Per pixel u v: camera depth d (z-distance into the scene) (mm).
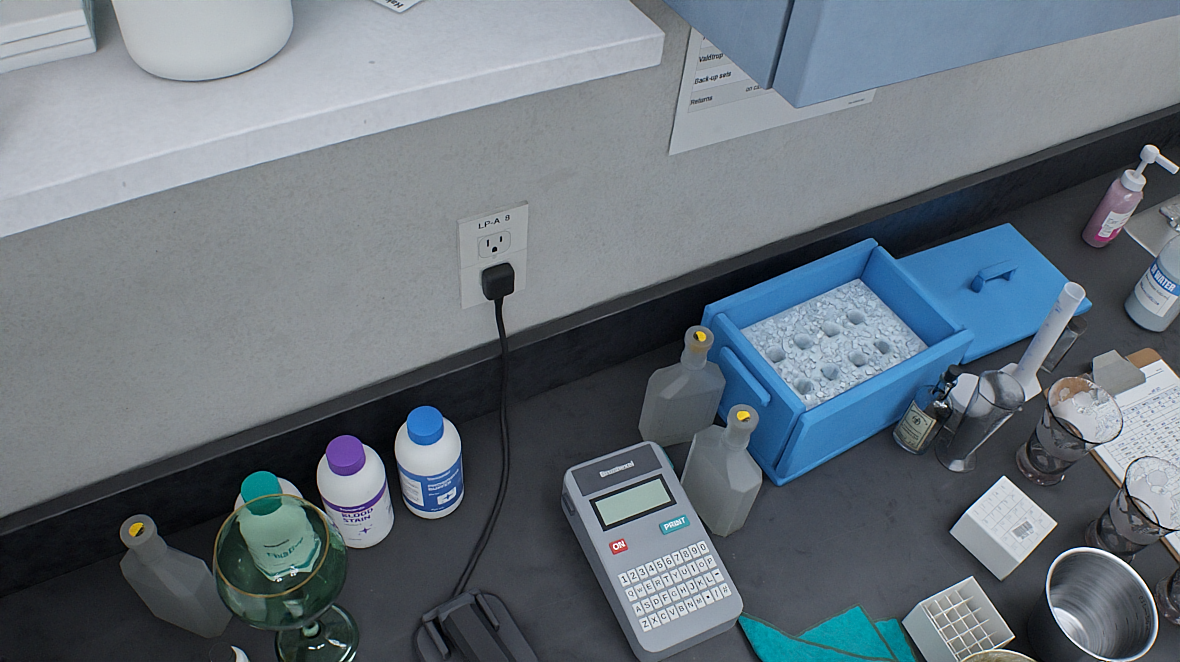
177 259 650
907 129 1035
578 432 967
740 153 906
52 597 784
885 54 376
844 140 984
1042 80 1116
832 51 357
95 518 767
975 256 1184
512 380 947
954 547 905
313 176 661
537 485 918
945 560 894
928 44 387
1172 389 1074
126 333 673
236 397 790
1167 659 829
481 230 788
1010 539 864
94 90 350
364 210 711
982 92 1061
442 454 807
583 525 841
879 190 1105
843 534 907
